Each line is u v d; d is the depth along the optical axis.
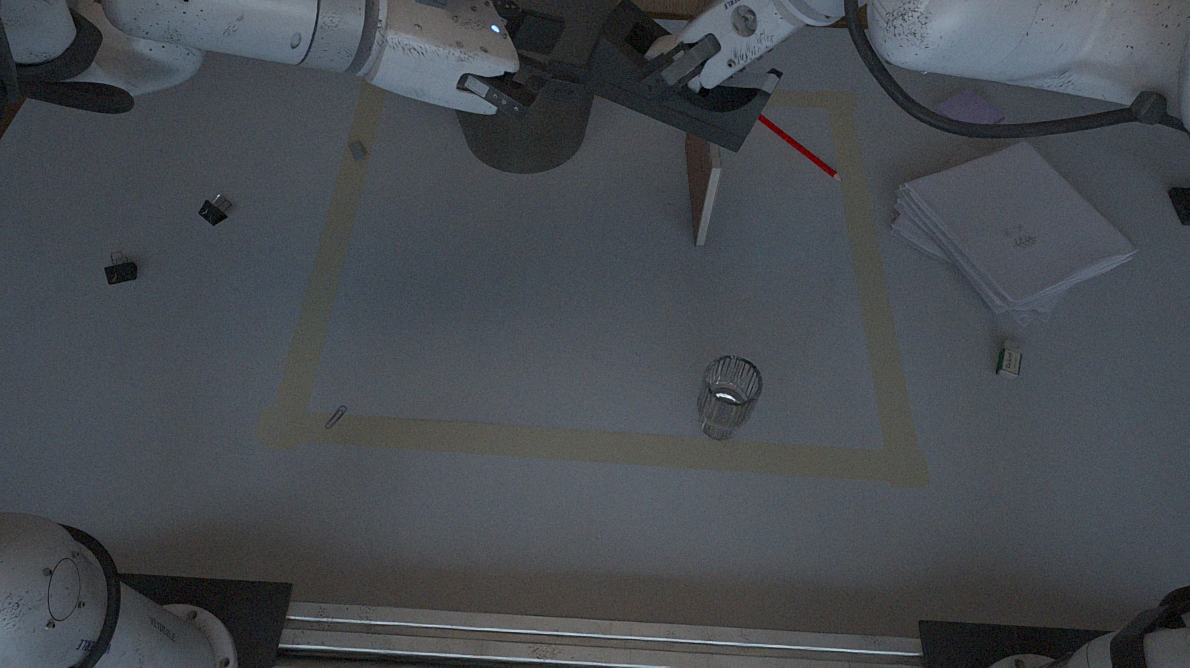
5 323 0.939
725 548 0.810
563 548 0.807
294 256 1.001
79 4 0.496
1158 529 0.829
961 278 1.001
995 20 0.400
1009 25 0.406
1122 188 1.090
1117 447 0.879
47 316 0.946
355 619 0.727
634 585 0.788
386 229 1.027
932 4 0.396
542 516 0.825
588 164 1.096
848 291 0.987
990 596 0.789
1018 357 0.925
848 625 0.772
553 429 0.878
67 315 0.947
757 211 1.055
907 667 0.714
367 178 1.074
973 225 1.017
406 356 0.925
